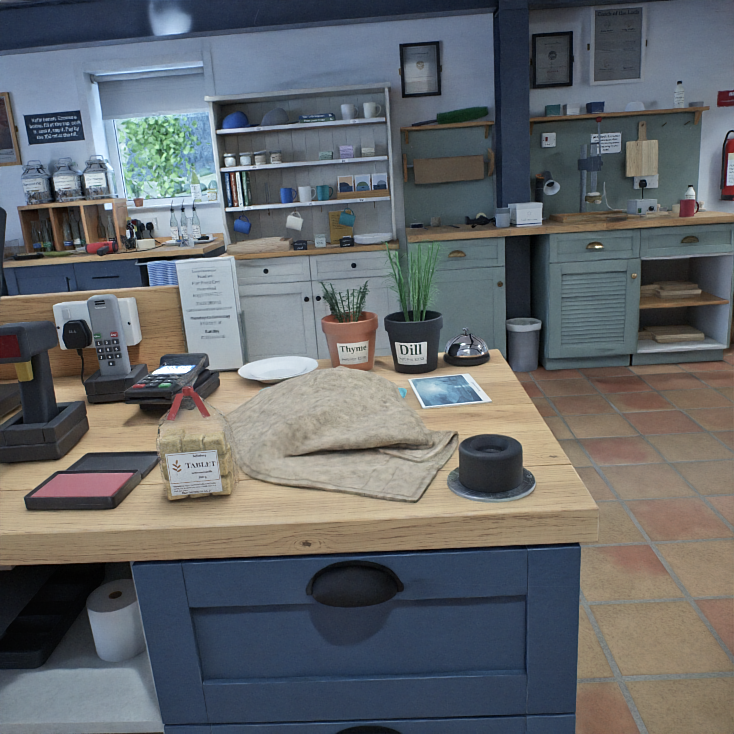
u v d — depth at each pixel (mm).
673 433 3053
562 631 703
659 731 1458
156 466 839
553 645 708
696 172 4283
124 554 694
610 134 4236
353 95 4232
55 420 886
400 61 4166
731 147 4122
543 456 788
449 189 4366
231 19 4011
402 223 4460
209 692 740
